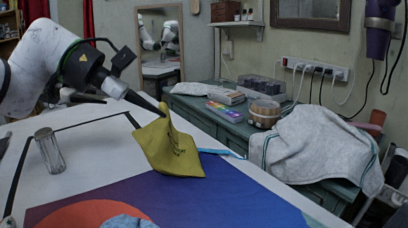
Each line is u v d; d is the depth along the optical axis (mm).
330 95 740
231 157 545
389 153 517
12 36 1570
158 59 1369
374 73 553
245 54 1123
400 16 408
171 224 339
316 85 789
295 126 514
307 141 455
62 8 2078
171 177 468
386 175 398
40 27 289
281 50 903
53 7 1987
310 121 494
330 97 742
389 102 523
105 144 610
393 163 375
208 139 641
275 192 409
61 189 401
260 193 409
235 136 675
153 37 1303
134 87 1454
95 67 358
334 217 320
